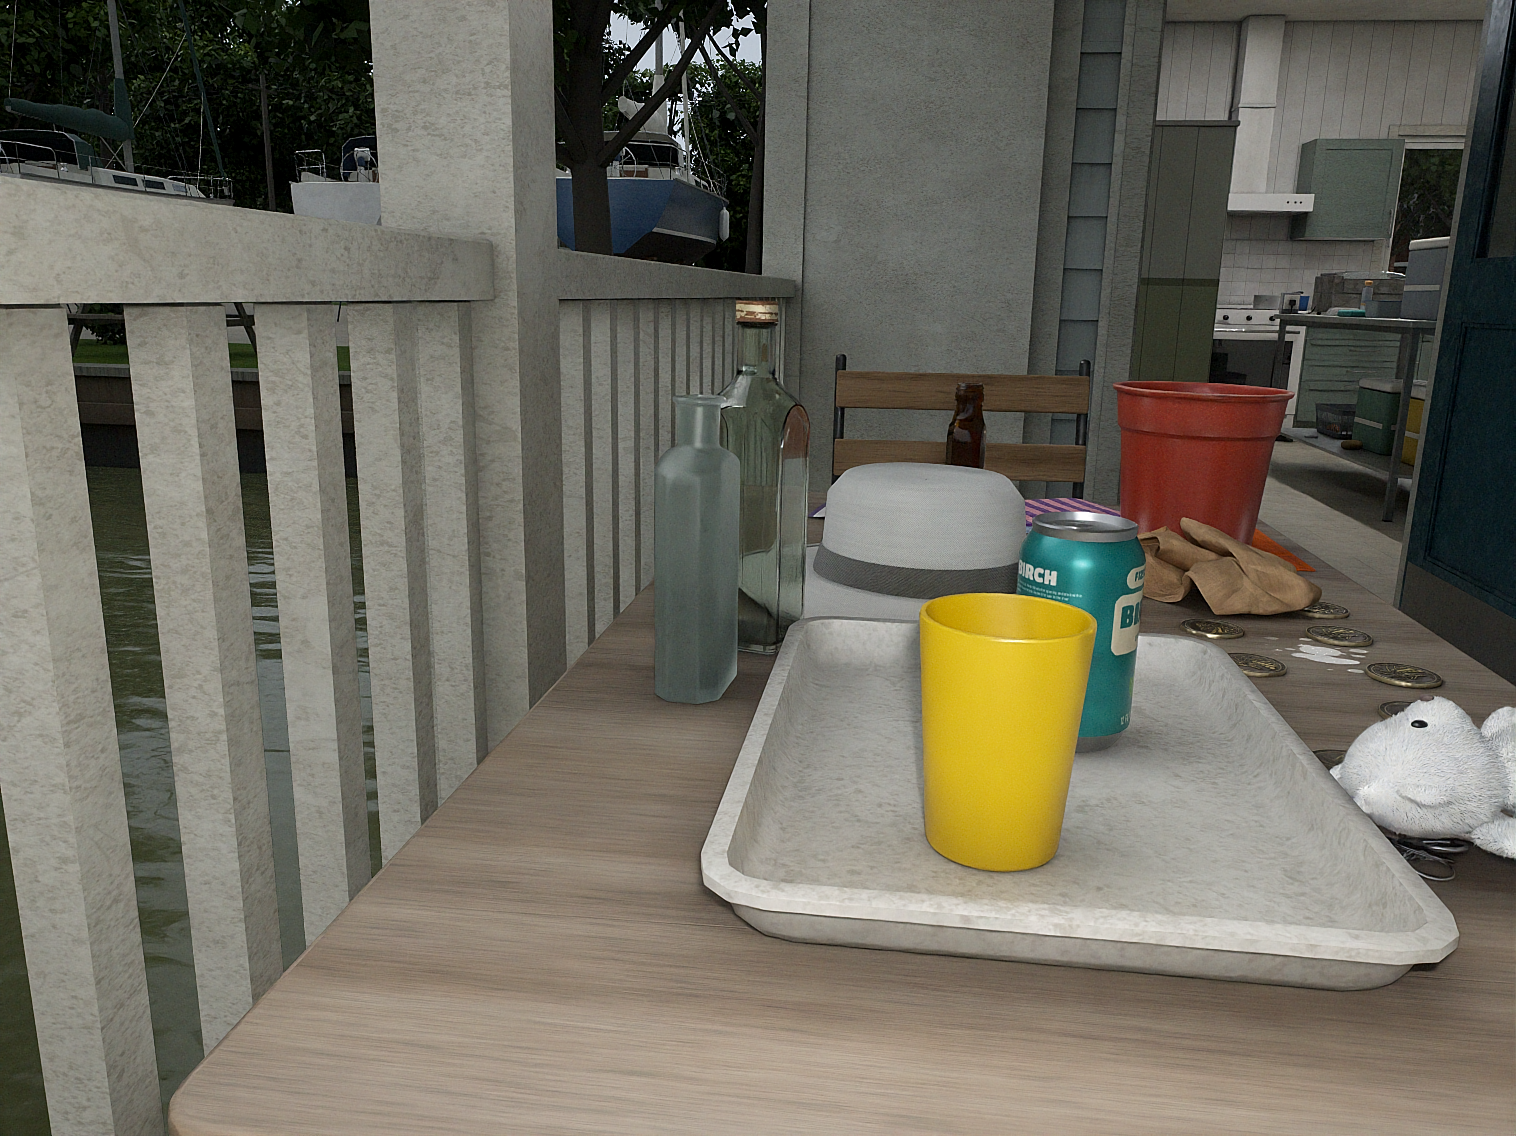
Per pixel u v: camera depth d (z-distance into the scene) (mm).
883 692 703
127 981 593
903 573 871
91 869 562
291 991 401
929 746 491
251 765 697
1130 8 3247
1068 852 504
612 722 656
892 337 3440
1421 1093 361
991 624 522
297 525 769
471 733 1066
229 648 668
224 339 648
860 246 3391
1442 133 8131
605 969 417
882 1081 361
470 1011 392
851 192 3359
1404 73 8085
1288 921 452
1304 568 1069
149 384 625
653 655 777
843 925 422
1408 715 508
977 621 521
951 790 482
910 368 3454
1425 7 7650
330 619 785
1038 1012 398
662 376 1848
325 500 770
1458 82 8055
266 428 756
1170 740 636
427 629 946
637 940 436
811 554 1049
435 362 988
